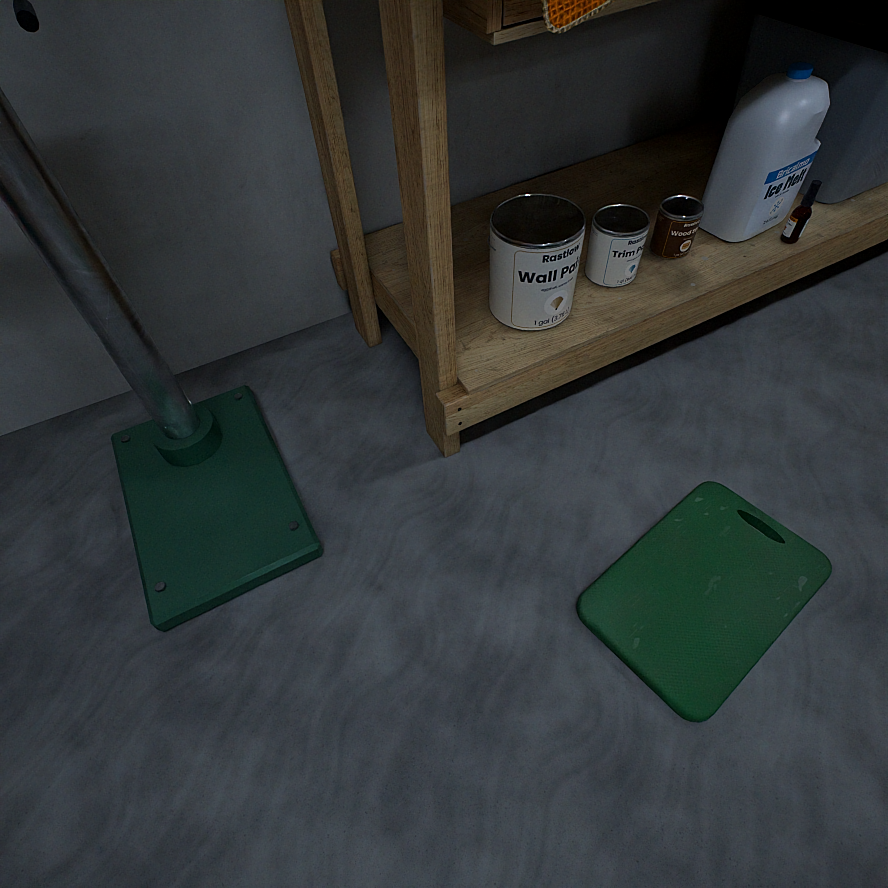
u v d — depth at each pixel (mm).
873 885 748
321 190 1258
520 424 1247
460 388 1036
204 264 1246
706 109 1640
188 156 1093
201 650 970
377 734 876
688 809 802
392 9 633
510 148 1415
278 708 906
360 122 1201
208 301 1308
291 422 1282
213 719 901
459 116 1296
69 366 1261
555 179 1463
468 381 1030
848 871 757
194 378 1385
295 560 1030
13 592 1055
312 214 1285
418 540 1080
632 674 913
